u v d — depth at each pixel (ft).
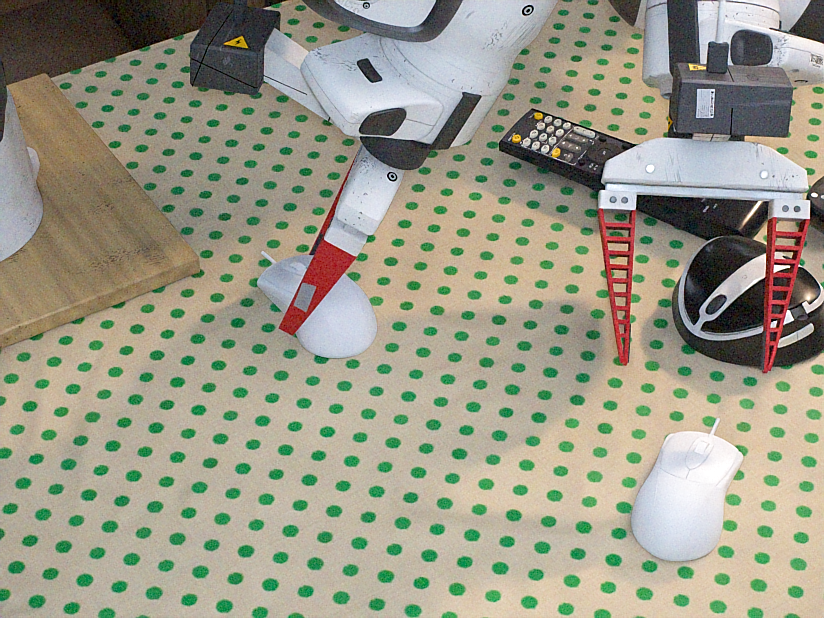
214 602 3.822
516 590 3.845
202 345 4.399
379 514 4.002
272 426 4.199
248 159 4.938
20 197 4.563
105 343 4.404
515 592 3.841
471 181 4.868
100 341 4.409
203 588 3.849
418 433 4.183
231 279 4.576
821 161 4.932
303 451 4.141
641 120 5.069
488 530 3.968
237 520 3.989
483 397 4.269
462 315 4.478
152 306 4.502
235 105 5.120
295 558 3.910
